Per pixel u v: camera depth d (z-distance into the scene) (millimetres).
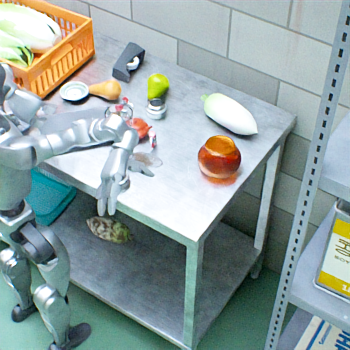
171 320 2423
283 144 2245
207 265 2596
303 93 2131
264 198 2437
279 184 2472
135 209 1892
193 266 1976
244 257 2627
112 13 2398
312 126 2199
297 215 1760
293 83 2129
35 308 2656
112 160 1699
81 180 1963
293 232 1814
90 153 2041
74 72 2316
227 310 2701
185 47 2300
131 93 2243
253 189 2576
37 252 2039
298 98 2156
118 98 2224
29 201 2797
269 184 2373
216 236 2697
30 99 1868
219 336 2617
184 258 2617
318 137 1543
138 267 2582
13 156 1732
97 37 2464
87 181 1960
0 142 1746
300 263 2090
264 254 2803
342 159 1661
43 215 2608
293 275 1938
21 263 2392
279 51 2079
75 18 2299
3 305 2689
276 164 2287
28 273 2481
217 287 2527
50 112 1926
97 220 2646
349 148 1689
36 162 1772
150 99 2203
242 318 2676
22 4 2610
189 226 1852
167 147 2067
